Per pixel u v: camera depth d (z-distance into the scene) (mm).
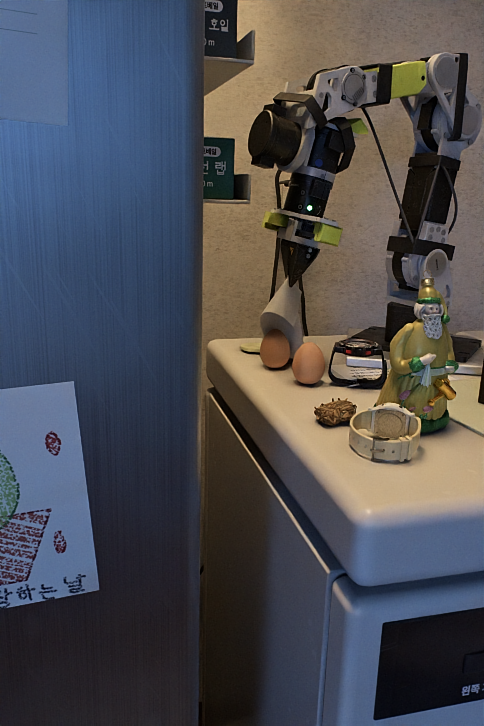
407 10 1132
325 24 1103
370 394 789
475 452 620
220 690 1069
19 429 376
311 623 614
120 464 398
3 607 404
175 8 336
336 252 1223
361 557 508
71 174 345
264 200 1159
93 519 404
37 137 336
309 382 811
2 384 366
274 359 872
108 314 371
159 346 384
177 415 399
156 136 351
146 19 334
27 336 363
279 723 736
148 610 433
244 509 852
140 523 413
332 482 558
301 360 801
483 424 686
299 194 815
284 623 699
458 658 563
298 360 803
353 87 778
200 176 367
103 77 336
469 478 563
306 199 814
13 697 424
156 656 444
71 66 331
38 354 367
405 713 565
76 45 329
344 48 1122
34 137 336
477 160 1245
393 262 938
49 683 428
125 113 344
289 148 778
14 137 333
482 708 591
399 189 1220
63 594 413
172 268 373
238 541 894
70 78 332
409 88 825
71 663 429
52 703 433
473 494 533
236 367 899
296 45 1100
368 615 526
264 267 1194
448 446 633
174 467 408
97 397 383
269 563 746
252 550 820
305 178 809
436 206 898
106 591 420
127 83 340
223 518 985
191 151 359
